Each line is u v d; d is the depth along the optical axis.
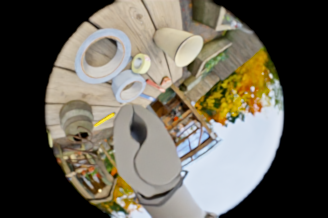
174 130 2.215
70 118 0.073
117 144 0.052
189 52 0.161
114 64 0.115
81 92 0.104
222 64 2.807
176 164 0.058
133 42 0.115
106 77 0.112
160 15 0.066
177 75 0.474
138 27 0.082
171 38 0.101
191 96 4.325
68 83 0.050
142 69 0.161
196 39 0.110
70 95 0.071
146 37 0.121
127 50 0.096
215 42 1.328
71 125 0.071
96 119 0.233
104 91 0.178
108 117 0.288
